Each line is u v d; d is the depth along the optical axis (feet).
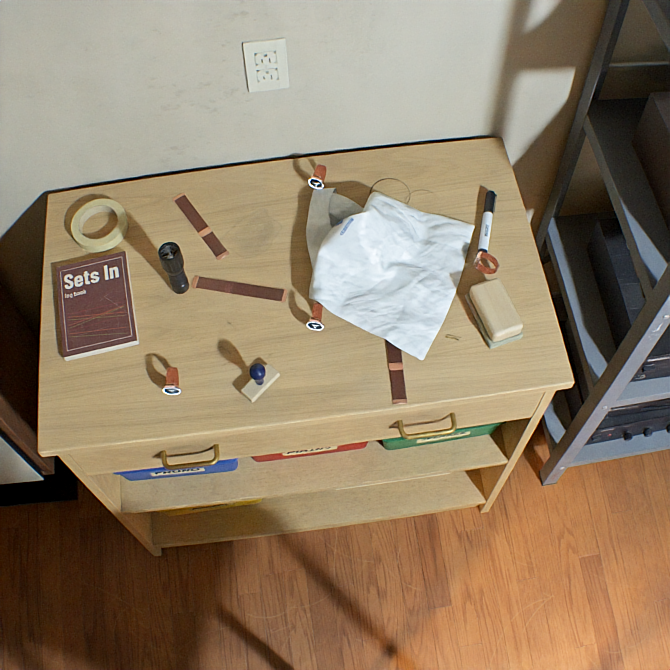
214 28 4.086
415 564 6.541
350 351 4.419
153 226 4.807
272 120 4.781
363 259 4.504
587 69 4.695
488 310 4.364
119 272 4.612
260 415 4.260
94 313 4.494
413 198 4.869
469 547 6.596
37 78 4.168
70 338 4.425
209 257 4.701
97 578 6.499
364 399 4.293
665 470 6.847
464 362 4.381
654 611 6.291
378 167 4.978
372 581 6.484
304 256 4.693
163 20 3.981
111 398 4.311
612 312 5.403
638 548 6.542
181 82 4.393
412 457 5.587
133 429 4.231
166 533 6.348
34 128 4.501
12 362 5.470
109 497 5.162
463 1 4.135
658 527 6.617
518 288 4.582
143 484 5.517
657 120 4.251
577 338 5.559
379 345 4.433
